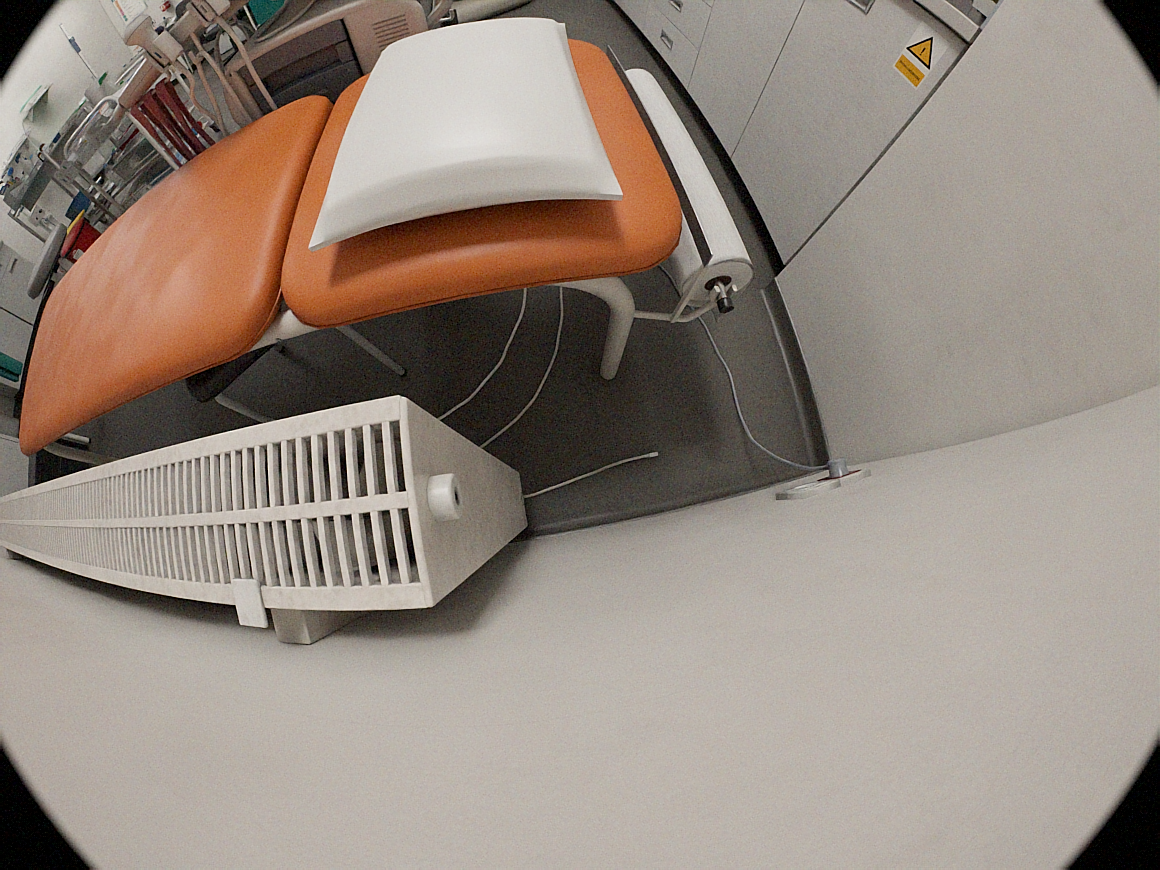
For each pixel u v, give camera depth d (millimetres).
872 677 71
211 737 54
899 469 427
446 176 284
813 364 822
